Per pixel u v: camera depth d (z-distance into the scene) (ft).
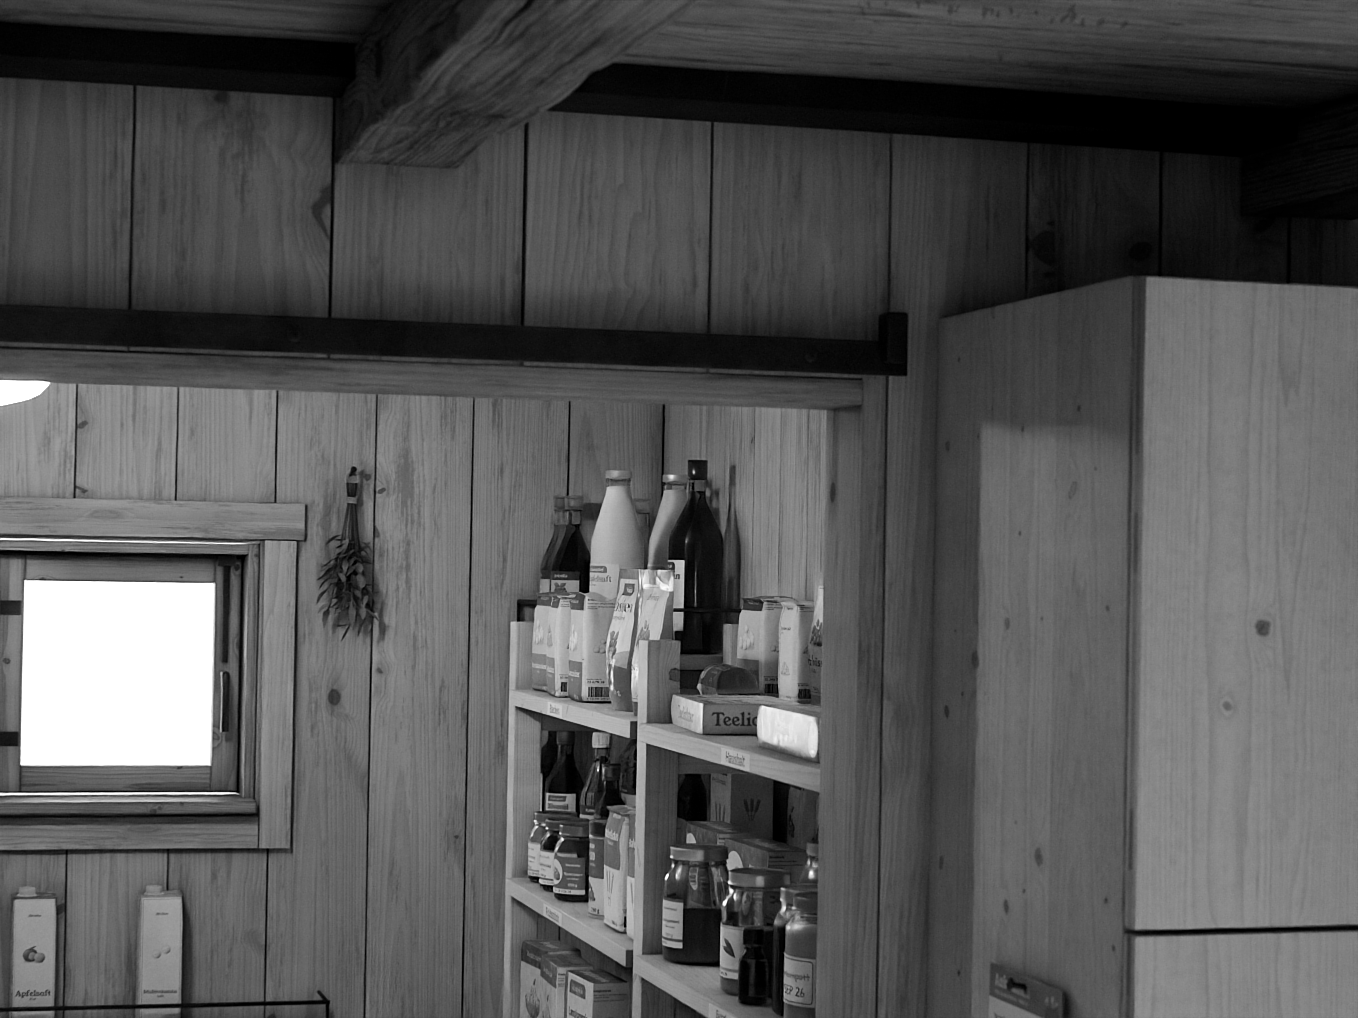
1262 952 6.474
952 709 7.558
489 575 14.893
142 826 14.303
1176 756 6.419
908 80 7.370
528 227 7.424
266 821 14.486
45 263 7.069
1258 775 6.478
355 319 7.178
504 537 14.920
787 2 6.339
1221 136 7.648
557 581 14.289
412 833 14.754
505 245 7.410
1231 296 6.478
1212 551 6.454
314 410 14.643
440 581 14.819
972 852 7.385
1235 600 6.468
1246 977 6.461
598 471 15.072
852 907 7.657
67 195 7.087
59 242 7.080
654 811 10.478
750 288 7.598
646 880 10.465
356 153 7.133
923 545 7.729
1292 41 6.696
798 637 12.045
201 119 7.186
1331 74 7.116
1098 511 6.633
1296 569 6.514
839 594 7.838
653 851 10.474
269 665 14.504
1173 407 6.432
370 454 14.722
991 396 7.331
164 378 7.149
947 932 7.552
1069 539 6.800
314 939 14.598
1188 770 6.427
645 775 10.472
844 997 7.704
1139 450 6.424
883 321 7.579
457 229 7.373
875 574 7.687
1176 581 6.427
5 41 6.729
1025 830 7.028
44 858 14.213
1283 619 6.503
